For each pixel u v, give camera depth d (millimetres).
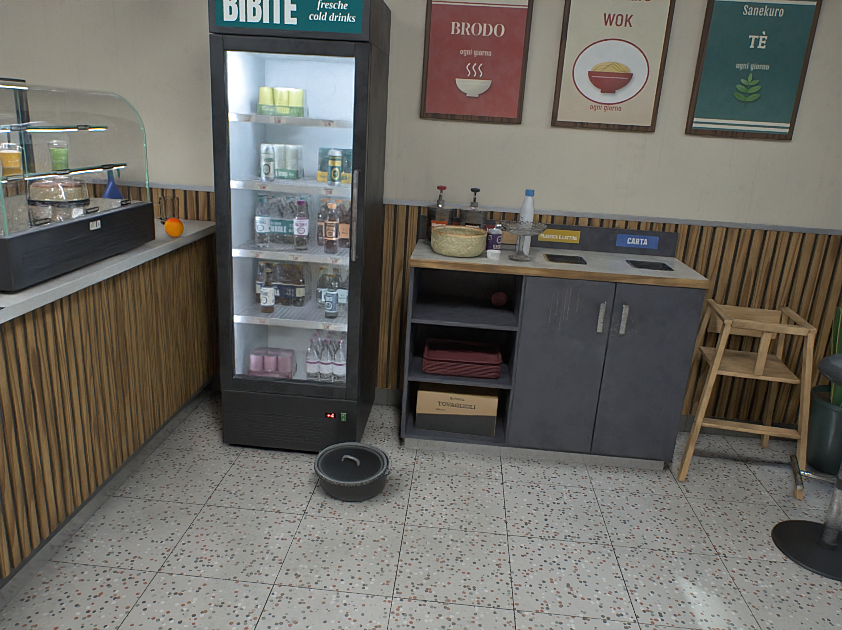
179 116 3167
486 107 3015
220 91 2506
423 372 3008
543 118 3035
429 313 2959
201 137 3188
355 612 2043
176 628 1937
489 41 2932
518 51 2935
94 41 3097
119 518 2432
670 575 2304
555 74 2975
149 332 2700
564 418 2912
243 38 2443
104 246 2317
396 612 2053
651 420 2881
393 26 2971
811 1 2784
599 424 2907
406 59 3008
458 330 3344
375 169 2835
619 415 2887
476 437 3037
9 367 1862
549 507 2672
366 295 2868
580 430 2923
